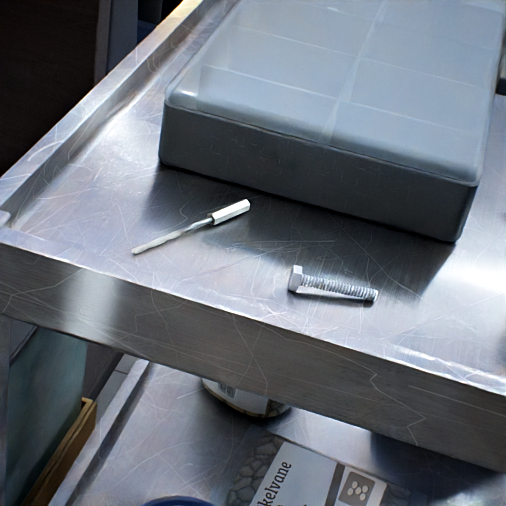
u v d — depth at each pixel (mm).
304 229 545
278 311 453
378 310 496
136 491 820
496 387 434
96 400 1603
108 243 506
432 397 443
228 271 503
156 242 509
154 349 474
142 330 469
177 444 869
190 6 730
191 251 512
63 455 1029
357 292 497
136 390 907
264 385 467
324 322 481
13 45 1119
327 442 900
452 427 449
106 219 523
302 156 548
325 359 449
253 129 547
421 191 541
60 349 937
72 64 1111
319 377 455
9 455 886
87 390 1461
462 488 881
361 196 552
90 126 582
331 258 527
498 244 564
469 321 501
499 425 441
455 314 504
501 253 557
